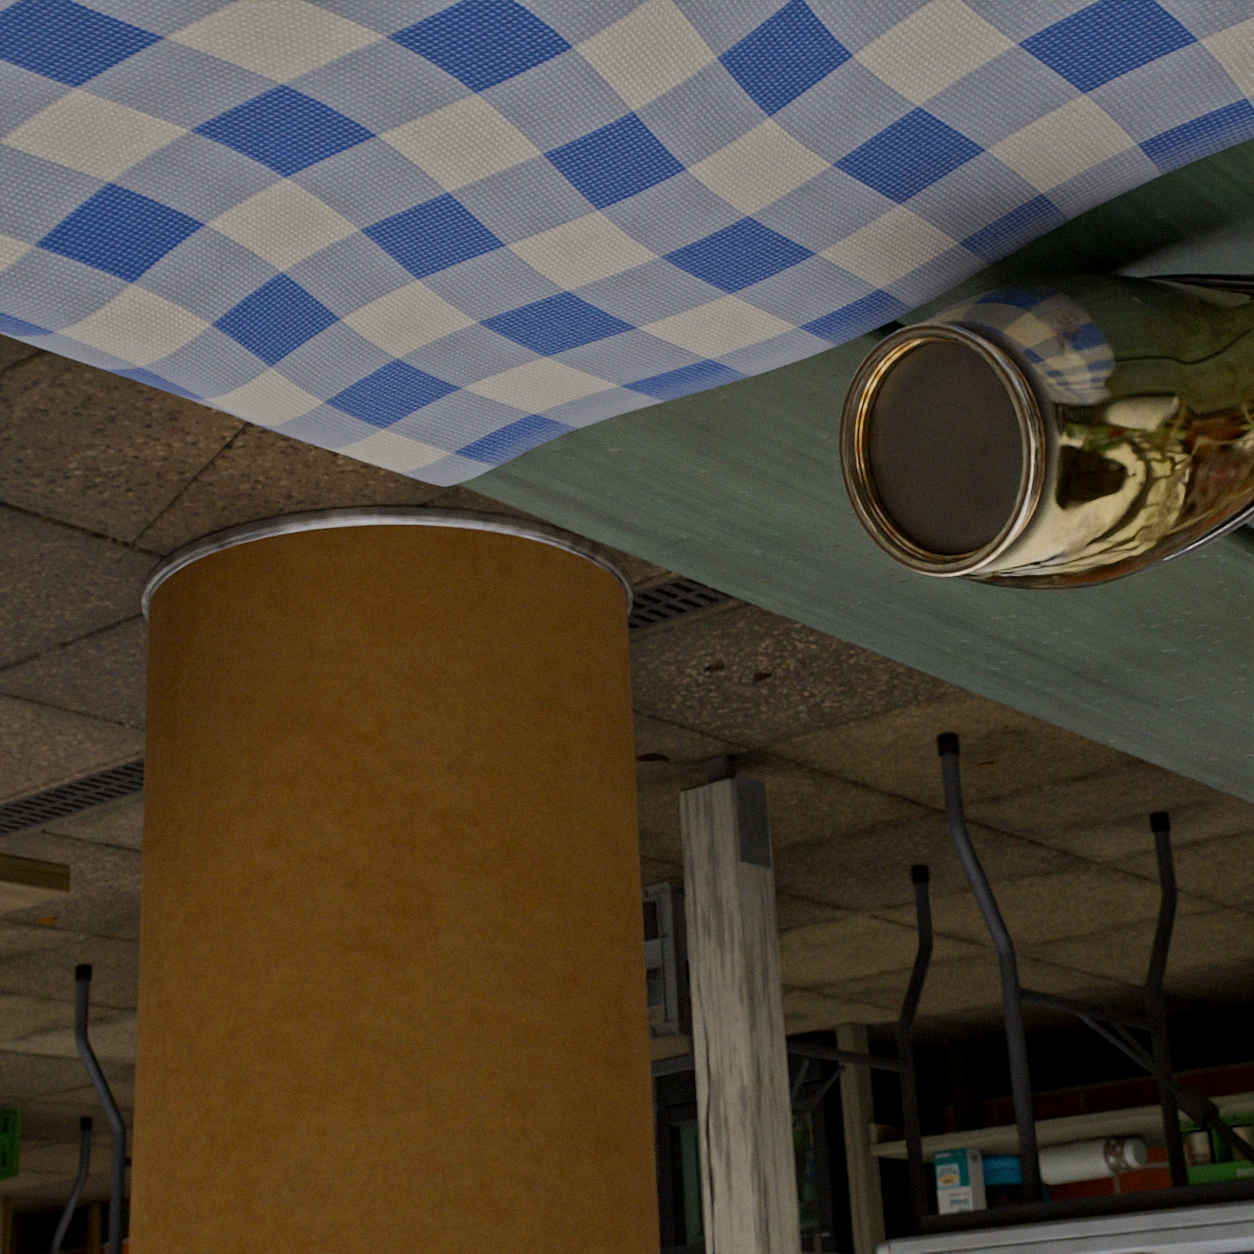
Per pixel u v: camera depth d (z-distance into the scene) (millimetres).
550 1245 2358
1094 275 538
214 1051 2418
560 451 647
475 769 2488
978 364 514
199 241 525
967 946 4825
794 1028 5601
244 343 562
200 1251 2360
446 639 2527
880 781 3664
